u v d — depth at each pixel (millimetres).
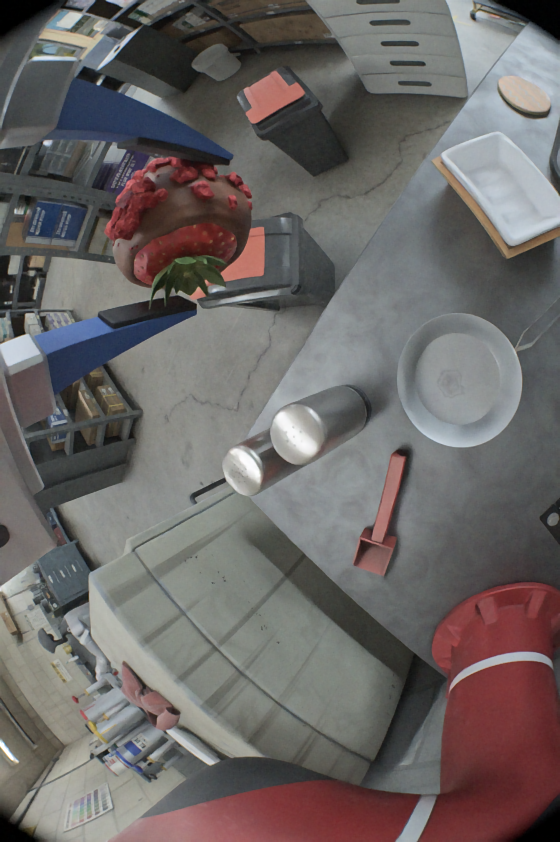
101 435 1861
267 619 442
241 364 1495
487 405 235
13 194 547
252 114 648
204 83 1188
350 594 360
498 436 236
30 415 56
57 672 2573
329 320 309
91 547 3664
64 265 2683
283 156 1109
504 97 103
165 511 2160
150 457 2117
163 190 52
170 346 1766
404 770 212
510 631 199
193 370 1690
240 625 410
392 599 327
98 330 67
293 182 1127
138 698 364
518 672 145
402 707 387
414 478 291
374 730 314
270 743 256
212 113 1236
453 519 273
